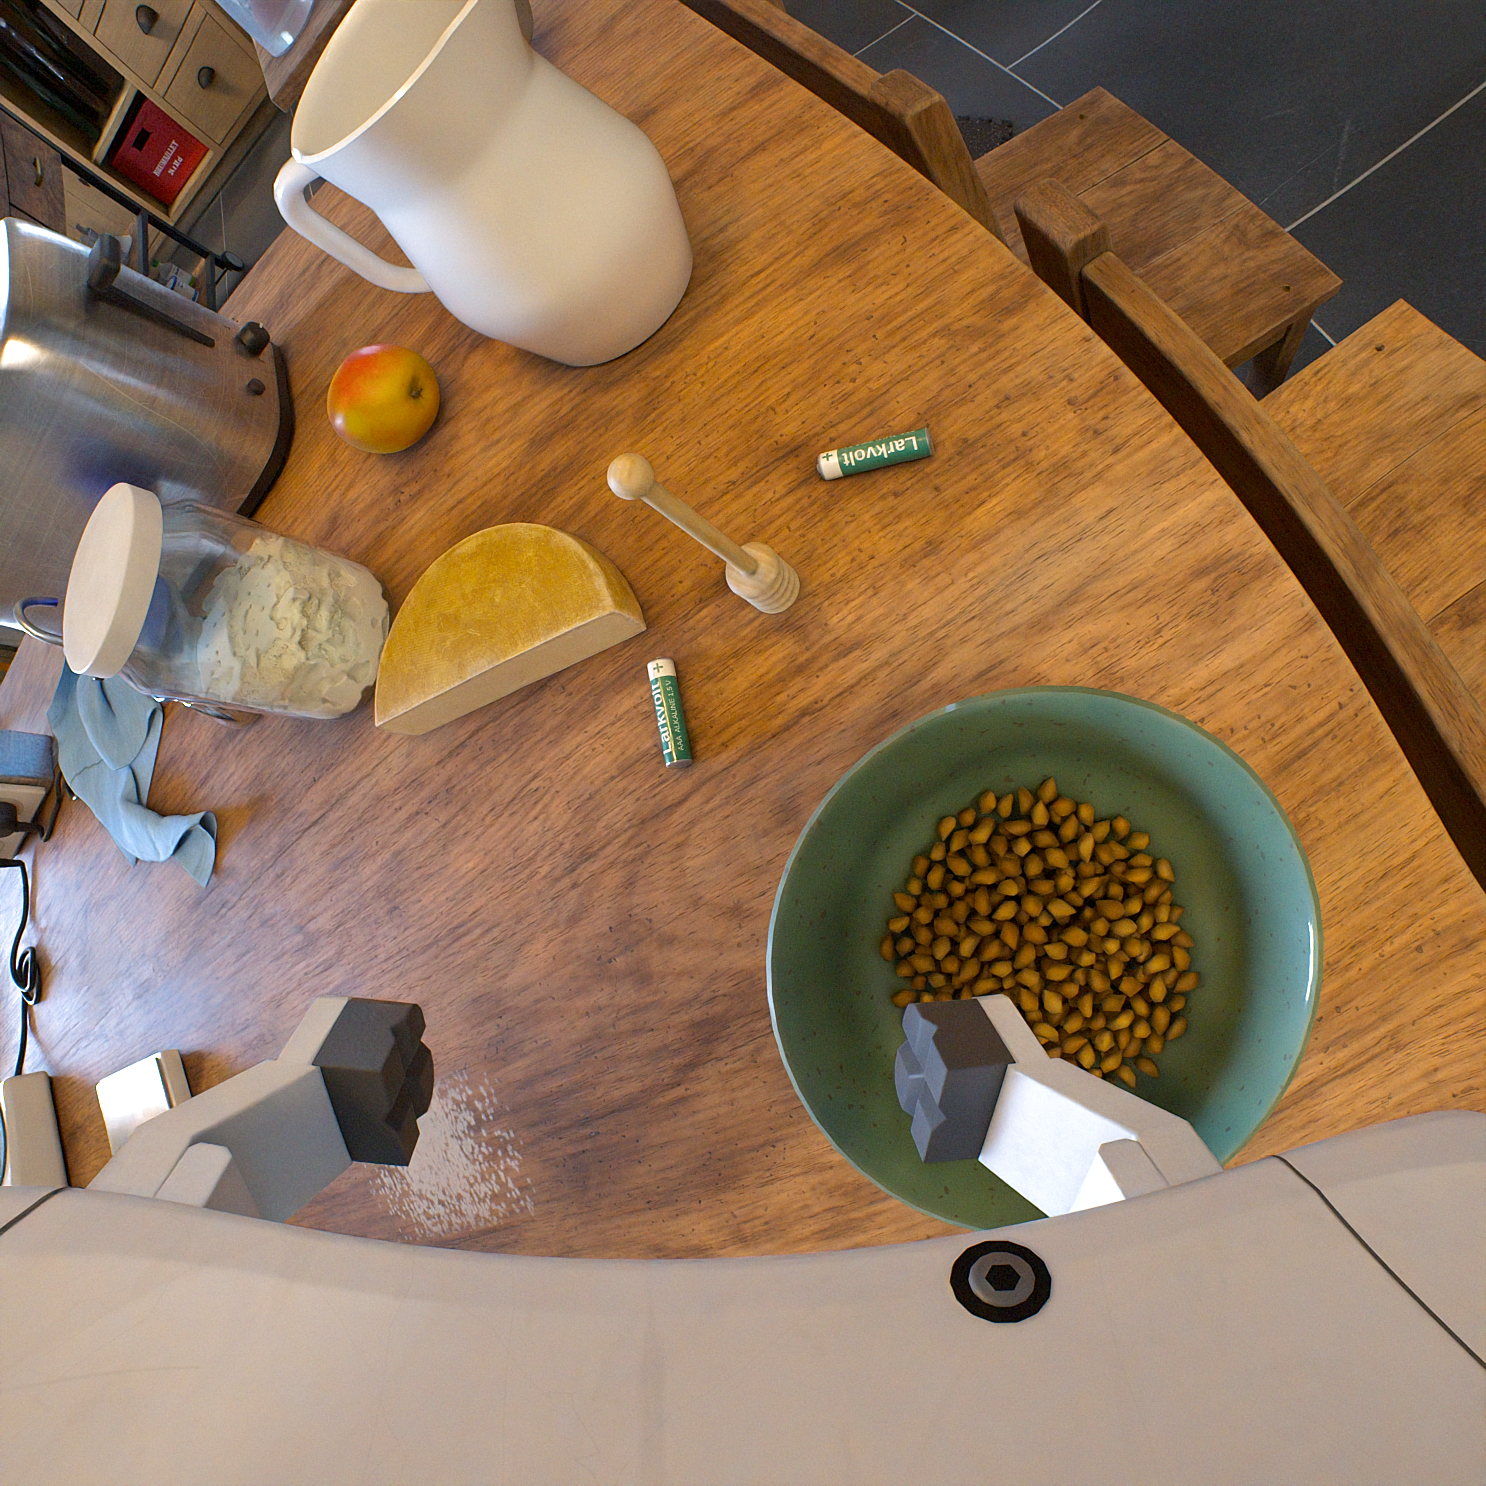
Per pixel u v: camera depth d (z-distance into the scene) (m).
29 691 0.687
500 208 0.227
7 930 0.673
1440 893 0.174
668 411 0.315
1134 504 0.231
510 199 0.225
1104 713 0.177
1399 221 0.881
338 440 0.422
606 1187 0.287
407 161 0.198
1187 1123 0.070
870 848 0.225
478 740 0.339
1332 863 0.192
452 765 0.345
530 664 0.308
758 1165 0.261
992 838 0.219
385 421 0.341
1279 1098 0.142
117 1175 0.054
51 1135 0.552
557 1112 0.301
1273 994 0.158
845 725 0.267
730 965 0.276
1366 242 0.898
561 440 0.339
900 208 0.279
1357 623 0.220
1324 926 0.191
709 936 0.281
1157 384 0.277
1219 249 0.616
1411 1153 0.053
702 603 0.297
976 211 0.356
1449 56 0.883
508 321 0.277
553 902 0.312
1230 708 0.212
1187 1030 0.189
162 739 0.487
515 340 0.295
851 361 0.281
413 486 0.382
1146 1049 0.197
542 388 0.350
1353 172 0.914
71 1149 0.552
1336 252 0.917
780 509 0.287
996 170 0.731
